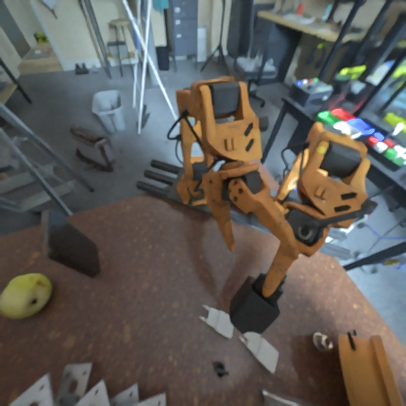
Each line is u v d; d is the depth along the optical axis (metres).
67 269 0.347
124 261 0.360
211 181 0.176
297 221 0.163
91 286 0.330
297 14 2.028
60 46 2.646
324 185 0.167
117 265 0.354
